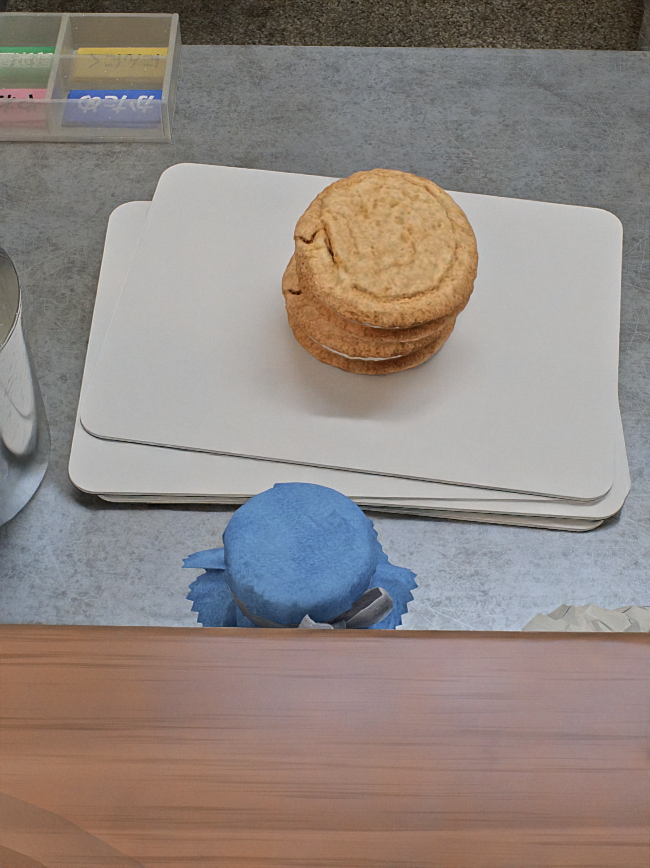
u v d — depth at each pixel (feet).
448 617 2.051
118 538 2.134
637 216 2.586
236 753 1.034
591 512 2.133
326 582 1.541
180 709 1.056
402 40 7.206
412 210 2.168
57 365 2.351
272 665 1.080
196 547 2.125
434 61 2.871
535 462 2.170
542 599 2.071
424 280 2.113
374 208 2.164
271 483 2.155
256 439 2.196
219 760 1.030
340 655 1.086
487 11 7.368
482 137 2.722
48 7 7.372
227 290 2.397
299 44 7.180
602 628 1.787
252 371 2.283
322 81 2.828
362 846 0.990
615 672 1.077
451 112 2.769
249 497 2.149
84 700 1.060
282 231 2.488
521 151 2.697
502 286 2.406
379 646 1.091
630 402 2.307
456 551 2.123
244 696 1.063
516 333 2.338
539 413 2.231
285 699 1.062
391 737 1.043
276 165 2.668
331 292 2.109
